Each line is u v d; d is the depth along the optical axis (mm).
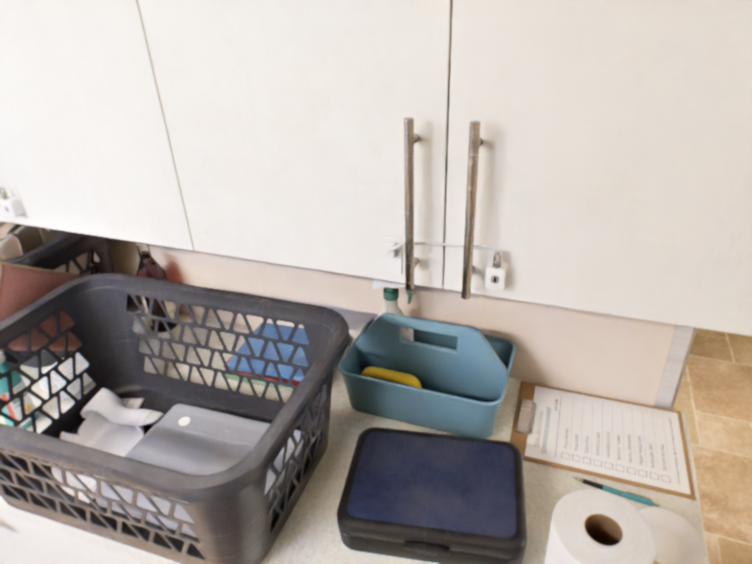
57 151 942
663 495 990
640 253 682
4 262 1175
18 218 1061
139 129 860
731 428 2318
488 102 659
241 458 1027
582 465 1048
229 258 1410
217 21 731
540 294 755
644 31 574
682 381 2575
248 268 1404
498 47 627
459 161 706
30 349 1080
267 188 829
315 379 870
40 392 1290
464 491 928
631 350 1143
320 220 823
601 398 1202
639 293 706
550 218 700
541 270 738
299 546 926
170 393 1256
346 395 1241
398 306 1204
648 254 679
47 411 1233
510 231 727
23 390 1071
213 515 770
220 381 1299
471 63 645
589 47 597
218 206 878
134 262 1540
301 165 789
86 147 915
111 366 1250
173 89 804
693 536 900
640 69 590
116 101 850
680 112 596
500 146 679
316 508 988
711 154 605
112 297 1199
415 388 1086
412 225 735
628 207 661
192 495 700
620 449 1078
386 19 655
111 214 969
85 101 871
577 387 1231
